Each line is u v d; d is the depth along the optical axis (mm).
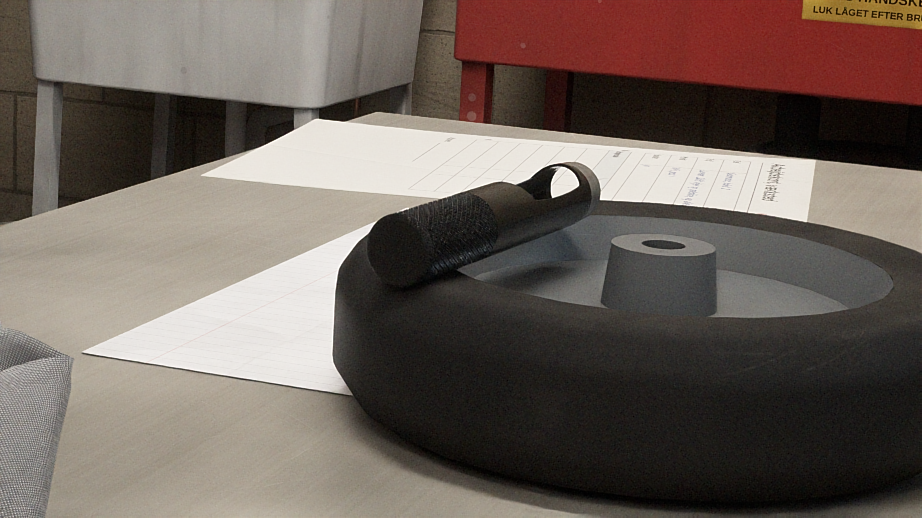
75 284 726
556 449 506
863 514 523
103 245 794
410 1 3304
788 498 515
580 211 622
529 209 585
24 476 435
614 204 671
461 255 546
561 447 505
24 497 432
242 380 614
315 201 913
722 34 2760
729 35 2757
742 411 498
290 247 811
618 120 3446
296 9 2969
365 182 967
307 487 519
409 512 504
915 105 2692
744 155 1128
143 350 639
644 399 498
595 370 499
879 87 2700
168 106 3562
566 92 3344
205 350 643
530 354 506
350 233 842
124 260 769
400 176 989
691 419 498
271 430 565
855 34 2698
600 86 3446
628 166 1058
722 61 2767
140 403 584
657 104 3417
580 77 3455
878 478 523
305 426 571
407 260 531
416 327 528
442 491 522
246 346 651
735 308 595
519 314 512
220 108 3704
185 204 888
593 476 508
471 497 518
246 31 3007
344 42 3058
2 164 3890
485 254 566
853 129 3311
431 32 3533
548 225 601
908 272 592
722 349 499
